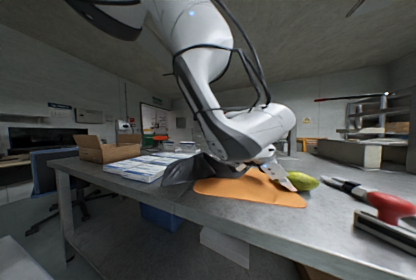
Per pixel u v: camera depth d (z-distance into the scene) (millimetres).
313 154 623
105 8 146
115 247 522
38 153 670
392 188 252
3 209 1004
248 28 1134
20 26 1088
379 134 1467
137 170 333
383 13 1003
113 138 1982
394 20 1068
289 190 244
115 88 2013
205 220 184
